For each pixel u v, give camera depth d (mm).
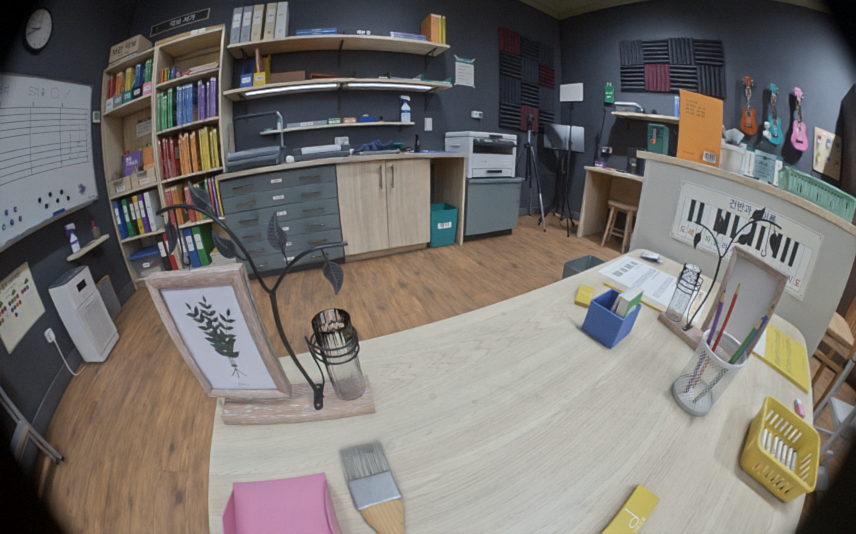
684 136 582
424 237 2091
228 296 195
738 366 148
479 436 243
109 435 312
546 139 2742
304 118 1859
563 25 2385
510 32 2233
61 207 473
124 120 1030
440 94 2256
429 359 362
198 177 1593
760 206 346
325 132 1978
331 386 289
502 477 194
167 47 895
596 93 2373
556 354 357
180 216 1414
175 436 498
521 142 2832
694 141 563
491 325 432
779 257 294
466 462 214
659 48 1446
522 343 386
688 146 584
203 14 1049
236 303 200
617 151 2356
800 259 219
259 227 1527
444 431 252
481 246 2251
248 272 1583
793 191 234
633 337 366
